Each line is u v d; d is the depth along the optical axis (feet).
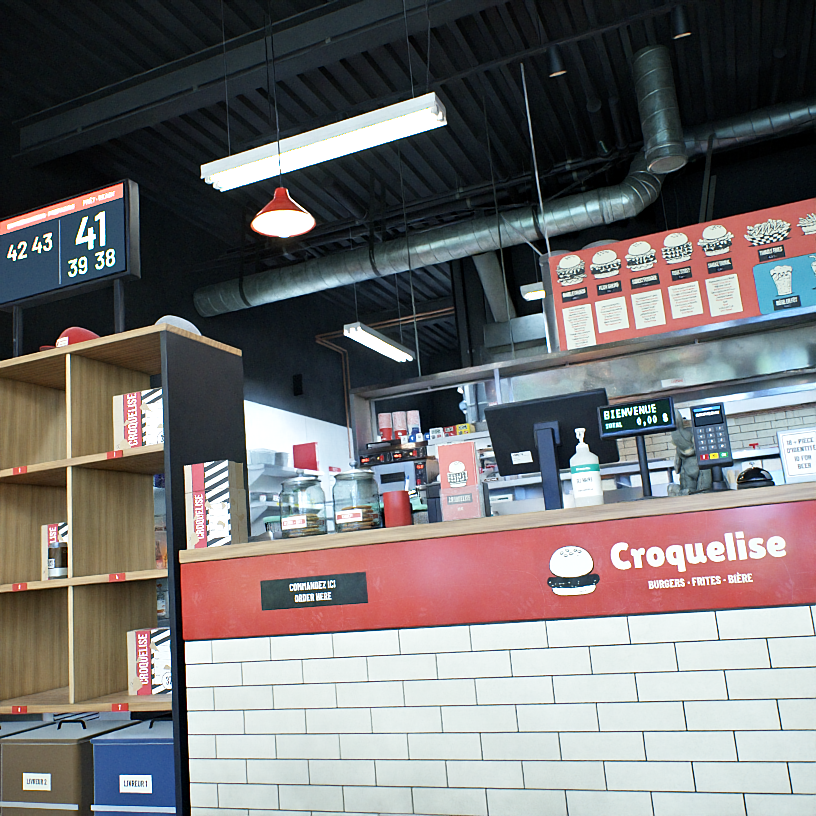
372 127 12.252
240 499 8.222
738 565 6.162
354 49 14.879
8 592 9.498
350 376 31.823
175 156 19.942
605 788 6.309
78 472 8.982
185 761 7.859
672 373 20.439
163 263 21.872
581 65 17.462
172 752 8.120
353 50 14.905
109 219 9.959
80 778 8.539
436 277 30.042
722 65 18.160
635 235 24.851
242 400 9.768
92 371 9.423
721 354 20.015
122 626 9.240
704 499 6.302
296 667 7.475
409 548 7.205
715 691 6.107
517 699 6.663
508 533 6.880
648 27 16.378
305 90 17.474
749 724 5.990
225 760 7.624
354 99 18.203
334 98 18.096
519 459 8.174
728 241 14.932
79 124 17.167
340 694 7.270
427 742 6.903
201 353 9.139
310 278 21.437
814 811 5.756
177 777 7.779
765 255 14.649
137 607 9.510
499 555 6.883
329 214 23.639
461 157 20.986
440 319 31.910
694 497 6.332
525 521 6.818
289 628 7.550
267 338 26.357
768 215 14.726
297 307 28.610
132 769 8.263
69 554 8.729
